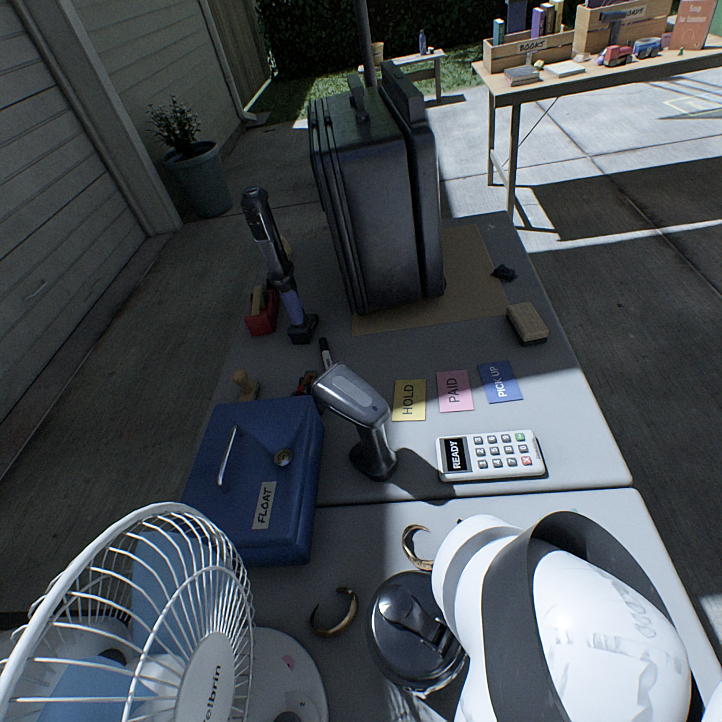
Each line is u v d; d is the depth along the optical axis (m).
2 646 0.305
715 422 1.463
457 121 4.122
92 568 0.259
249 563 0.618
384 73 0.923
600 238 2.345
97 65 2.674
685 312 1.848
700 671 0.465
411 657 0.349
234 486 0.624
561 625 0.166
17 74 2.396
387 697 0.495
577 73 2.059
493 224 1.208
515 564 0.196
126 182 3.141
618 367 1.701
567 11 6.230
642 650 0.160
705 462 1.372
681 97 3.572
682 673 0.163
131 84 3.043
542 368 0.805
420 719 0.476
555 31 2.230
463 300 0.989
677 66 1.962
